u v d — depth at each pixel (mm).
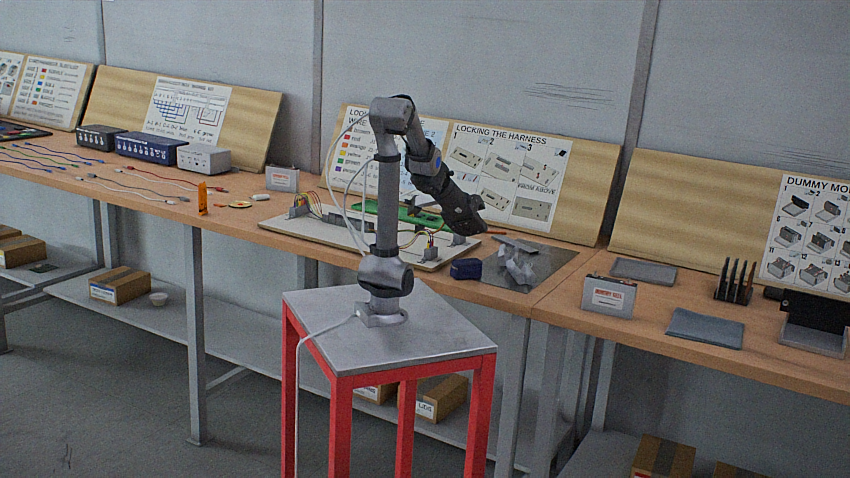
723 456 2438
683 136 2260
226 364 3249
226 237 3315
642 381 2514
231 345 2967
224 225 2295
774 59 2091
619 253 2271
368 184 2691
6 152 2980
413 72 2659
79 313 3633
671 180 2244
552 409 1940
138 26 3270
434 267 2018
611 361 2460
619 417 2587
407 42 2643
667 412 2496
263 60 2977
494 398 2707
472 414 1655
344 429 1503
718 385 2390
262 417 2877
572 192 2367
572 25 2344
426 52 2615
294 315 1713
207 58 3119
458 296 1939
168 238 3504
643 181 2278
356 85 2790
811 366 1628
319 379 2758
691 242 2191
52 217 3906
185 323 3126
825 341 1742
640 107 2298
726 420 2404
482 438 1662
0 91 3675
